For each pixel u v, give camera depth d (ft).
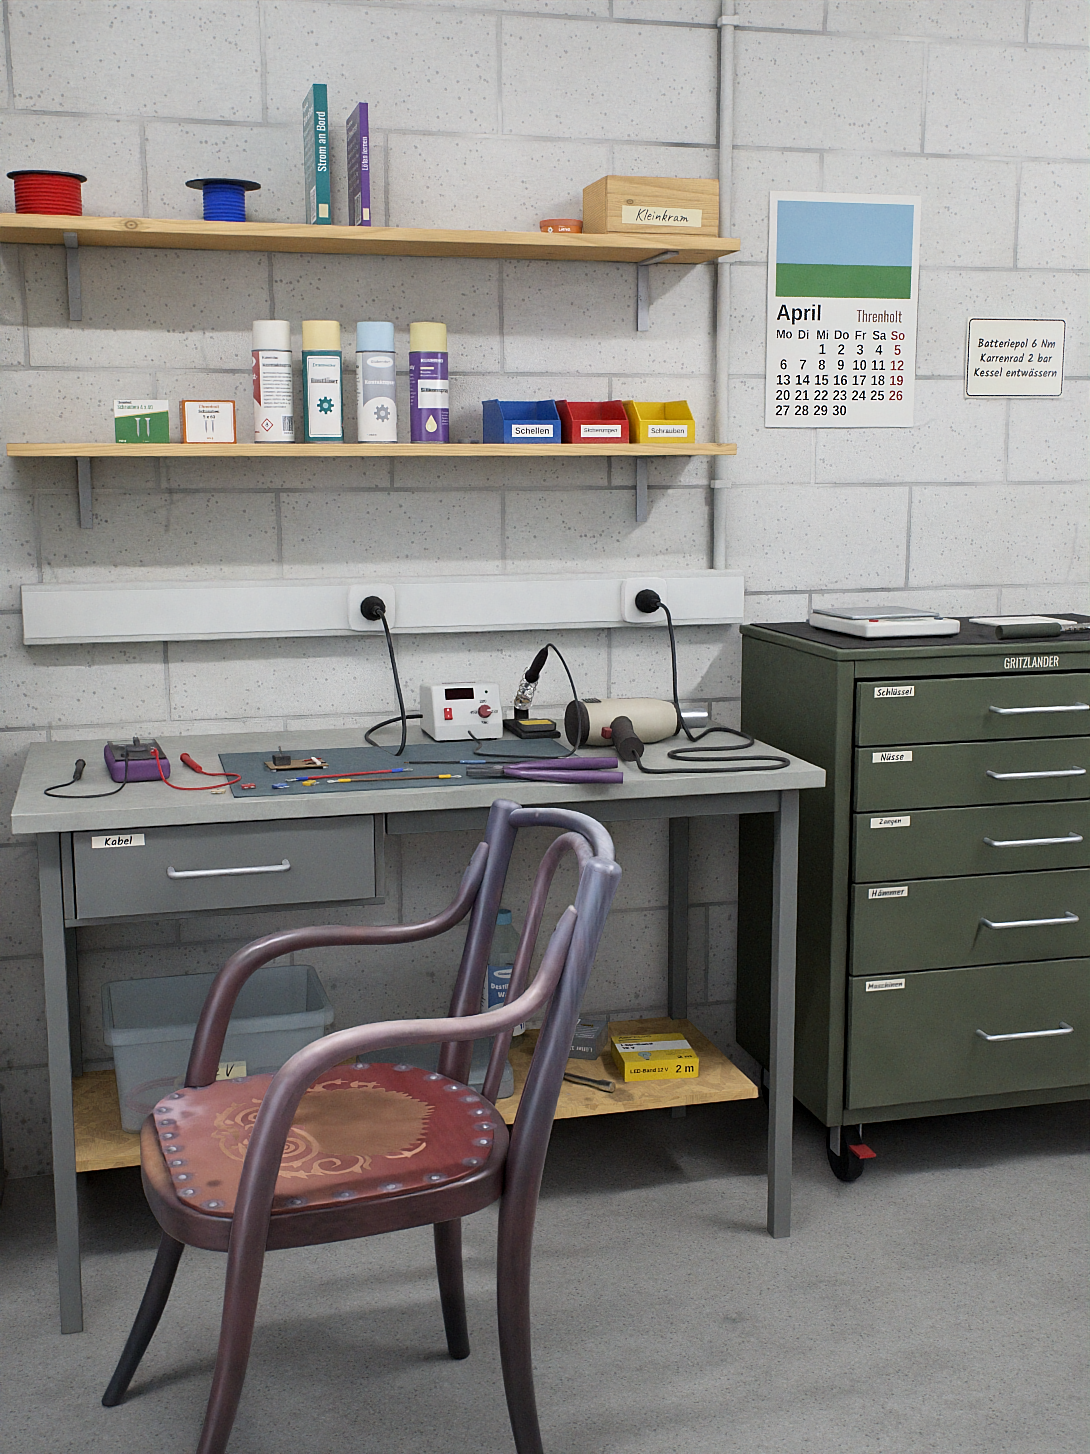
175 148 8.979
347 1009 9.994
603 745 9.050
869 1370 7.603
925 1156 9.889
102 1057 9.661
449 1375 7.565
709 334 9.904
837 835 8.972
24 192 8.411
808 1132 10.234
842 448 10.237
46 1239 8.893
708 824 10.408
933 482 10.430
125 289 9.026
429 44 9.231
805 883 9.370
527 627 9.761
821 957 9.201
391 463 9.541
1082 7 10.180
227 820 7.648
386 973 10.021
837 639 9.233
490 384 9.616
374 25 9.141
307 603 9.402
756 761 8.618
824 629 9.757
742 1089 9.217
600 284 9.688
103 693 9.334
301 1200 6.077
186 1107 6.945
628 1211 9.177
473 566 9.760
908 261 10.140
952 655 8.960
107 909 7.612
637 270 9.721
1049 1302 8.210
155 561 9.292
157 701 9.417
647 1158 9.861
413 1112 6.878
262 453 8.707
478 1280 8.422
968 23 10.010
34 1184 9.559
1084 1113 10.534
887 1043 9.195
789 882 8.544
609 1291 8.309
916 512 10.433
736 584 10.047
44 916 7.603
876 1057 9.191
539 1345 7.813
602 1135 10.193
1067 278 10.441
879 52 9.898
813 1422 7.200
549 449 9.097
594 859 6.300
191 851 7.668
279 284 9.227
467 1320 8.038
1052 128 10.255
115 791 7.845
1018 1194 9.390
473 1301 8.216
